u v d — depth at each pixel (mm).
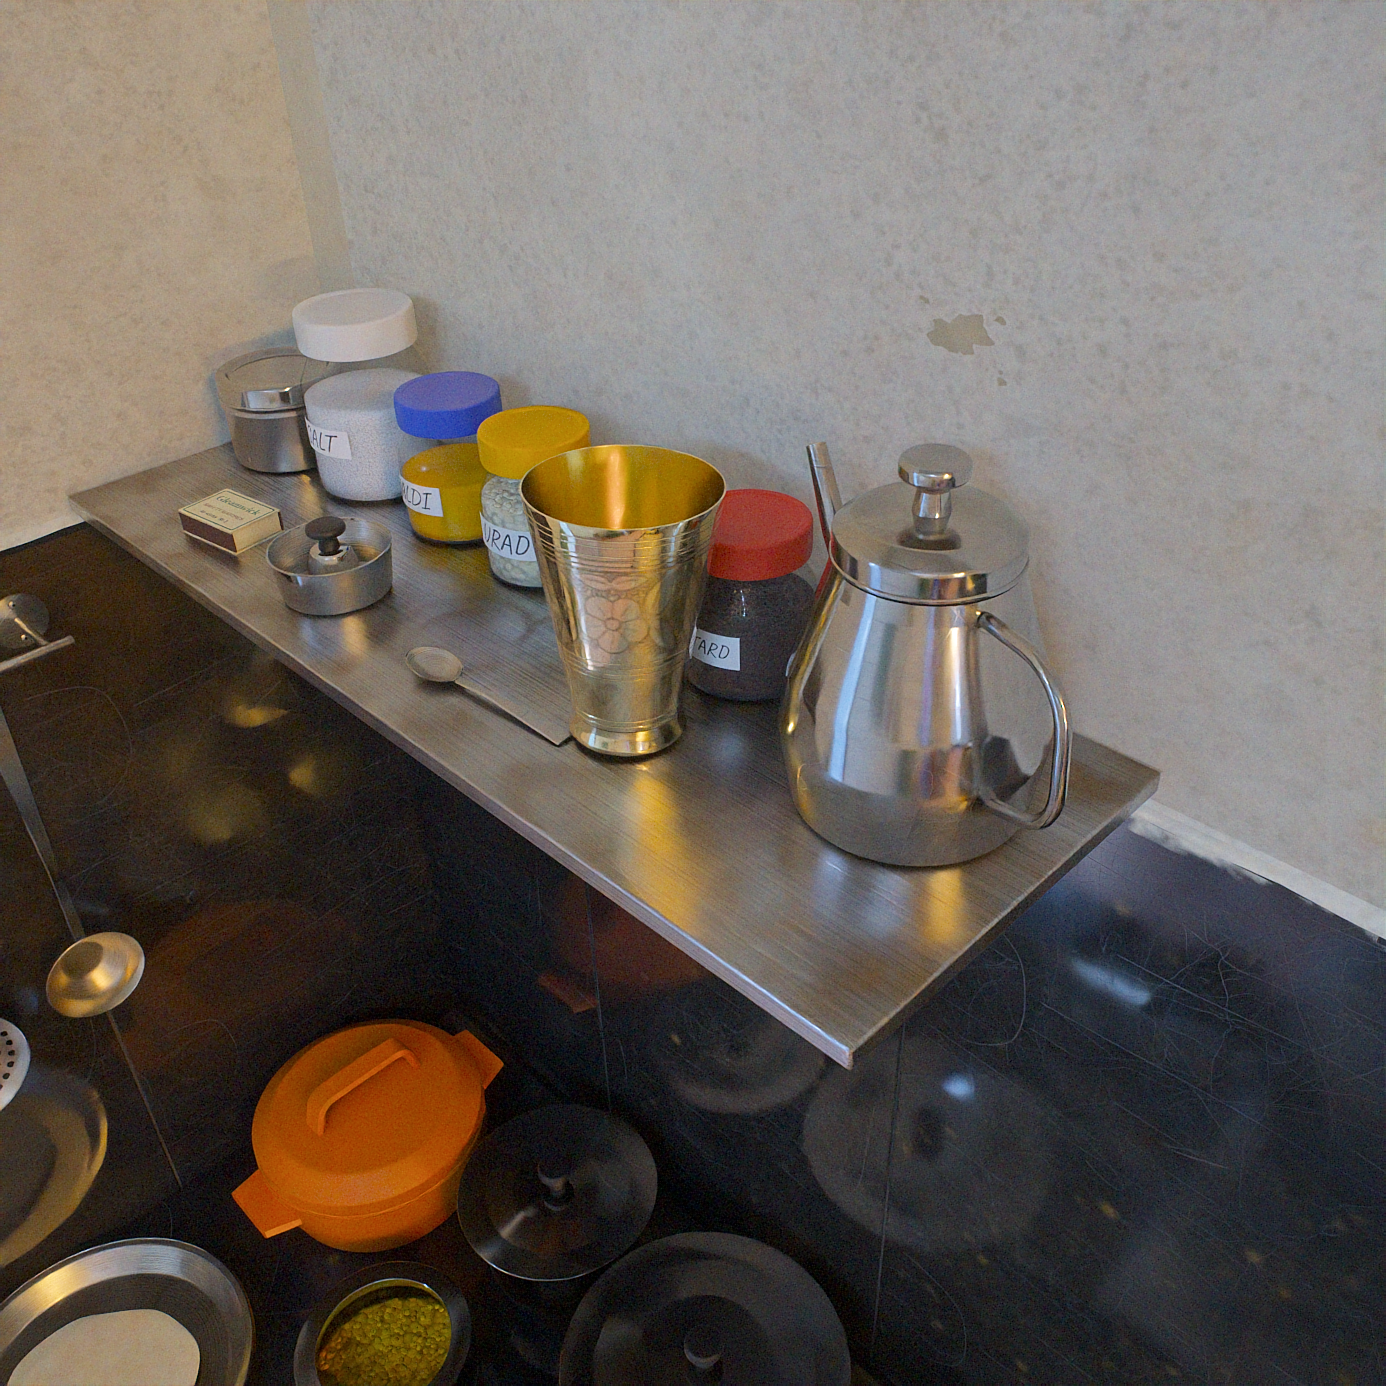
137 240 834
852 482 645
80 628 906
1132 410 519
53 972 951
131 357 861
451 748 609
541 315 766
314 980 1202
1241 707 541
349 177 850
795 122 576
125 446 881
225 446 904
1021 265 526
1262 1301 679
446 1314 1044
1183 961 619
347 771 1131
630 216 677
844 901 519
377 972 1258
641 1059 1098
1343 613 491
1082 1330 807
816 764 521
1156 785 583
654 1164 1078
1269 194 447
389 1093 1132
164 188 833
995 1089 766
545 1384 1031
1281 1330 678
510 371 813
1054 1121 739
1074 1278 789
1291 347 463
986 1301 872
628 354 725
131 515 819
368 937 1231
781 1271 981
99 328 839
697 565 546
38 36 750
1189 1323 730
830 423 638
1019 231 521
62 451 852
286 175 887
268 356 886
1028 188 510
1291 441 478
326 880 1164
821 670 509
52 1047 1025
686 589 549
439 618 706
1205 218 466
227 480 858
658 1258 992
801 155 582
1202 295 478
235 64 834
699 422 707
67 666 910
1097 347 518
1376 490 463
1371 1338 635
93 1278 1101
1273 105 434
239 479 859
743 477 700
